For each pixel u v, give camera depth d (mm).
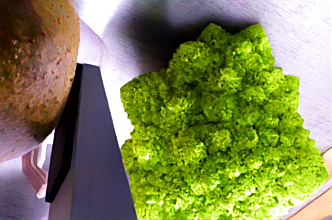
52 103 168
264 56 530
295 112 515
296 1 538
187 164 491
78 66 190
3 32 153
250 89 497
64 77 167
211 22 535
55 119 174
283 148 483
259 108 504
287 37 567
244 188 481
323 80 622
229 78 495
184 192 494
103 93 186
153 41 536
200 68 509
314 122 668
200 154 485
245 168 482
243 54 515
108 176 168
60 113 176
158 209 512
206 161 491
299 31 565
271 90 516
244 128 487
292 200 494
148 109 504
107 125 179
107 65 460
